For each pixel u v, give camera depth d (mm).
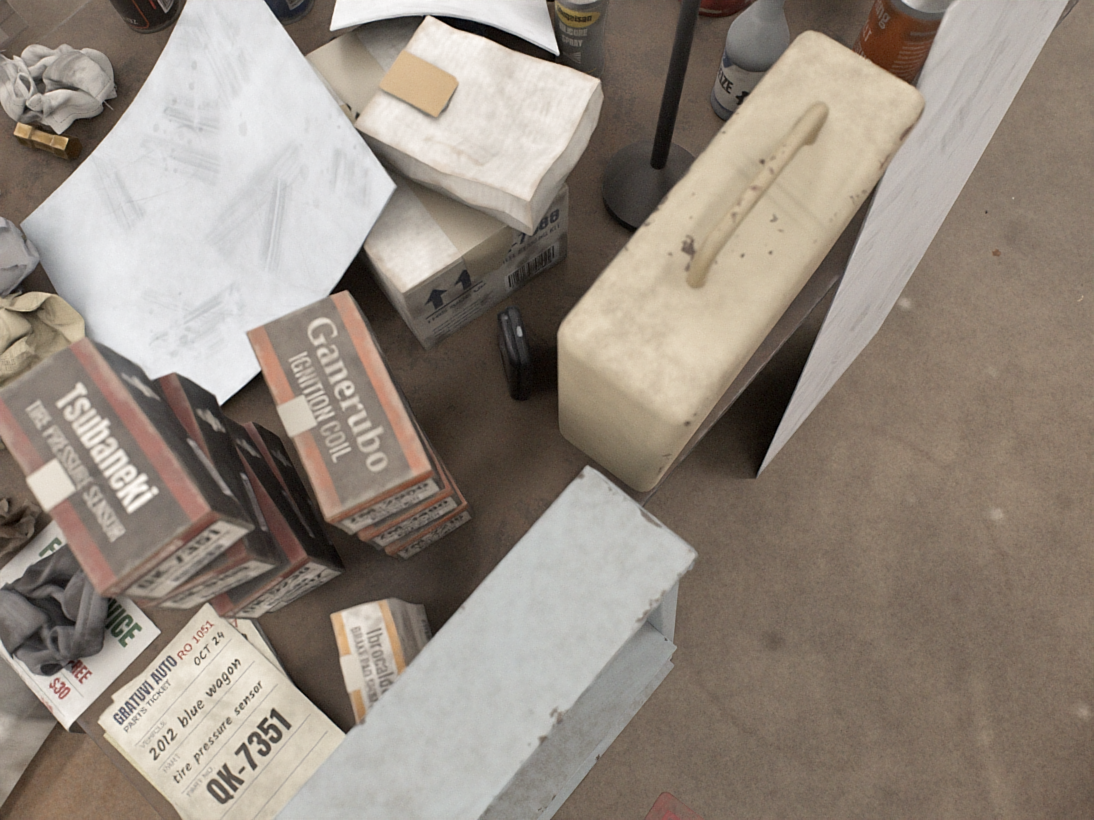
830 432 1431
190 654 679
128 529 448
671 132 705
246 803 646
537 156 627
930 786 1268
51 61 816
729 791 1272
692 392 482
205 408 572
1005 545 1370
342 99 691
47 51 817
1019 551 1367
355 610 552
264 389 757
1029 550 1367
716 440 1431
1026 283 1503
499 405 748
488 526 716
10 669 1244
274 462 669
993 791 1264
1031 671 1313
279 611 699
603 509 530
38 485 456
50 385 473
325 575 679
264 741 659
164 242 757
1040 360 1461
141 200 765
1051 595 1345
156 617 700
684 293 499
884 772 1275
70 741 1312
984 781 1269
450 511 652
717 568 1369
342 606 699
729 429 1436
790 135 482
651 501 1403
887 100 535
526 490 725
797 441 1427
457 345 765
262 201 704
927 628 1335
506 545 711
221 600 570
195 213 743
